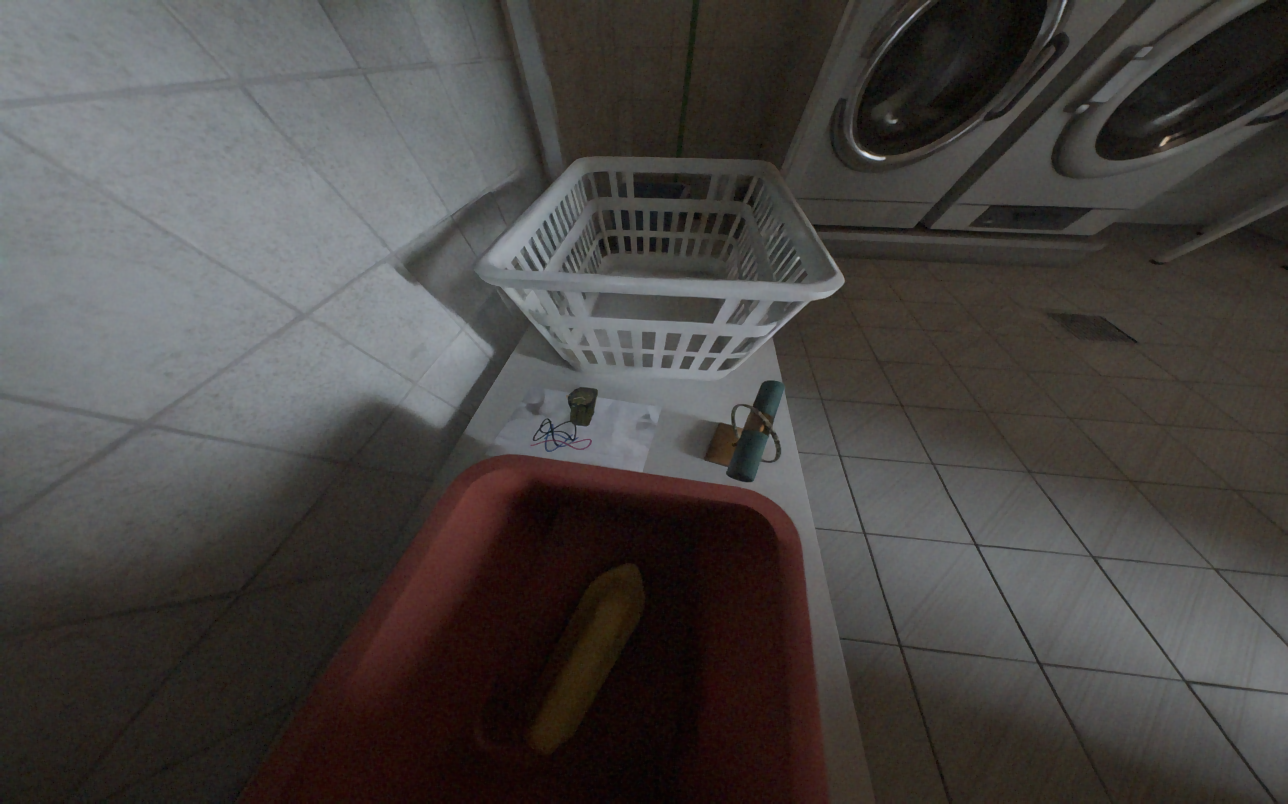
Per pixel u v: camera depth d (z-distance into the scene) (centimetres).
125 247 17.4
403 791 18.5
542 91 50.3
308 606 30.2
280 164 23.5
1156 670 42.1
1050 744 37.6
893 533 53.7
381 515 37.2
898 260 119.9
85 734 18.3
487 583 23.9
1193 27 62.3
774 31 100.0
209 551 22.6
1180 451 64.4
